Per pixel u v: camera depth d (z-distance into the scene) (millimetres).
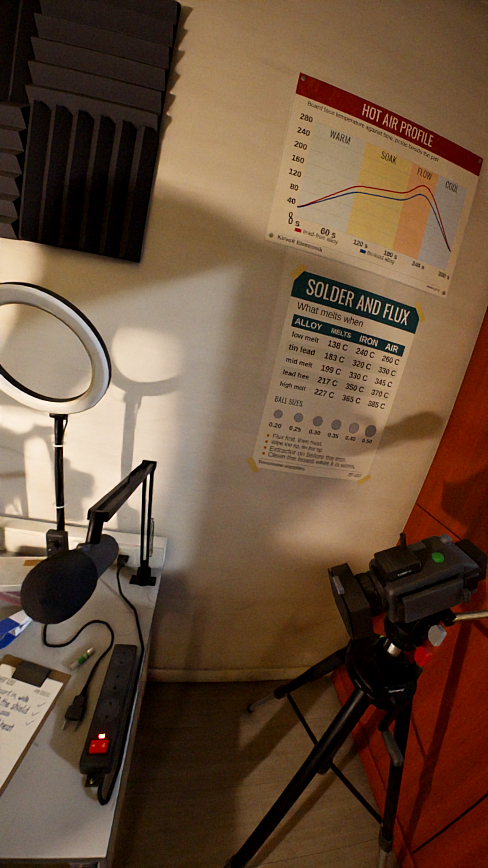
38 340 643
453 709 645
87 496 779
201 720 947
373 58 554
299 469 839
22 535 712
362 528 956
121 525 821
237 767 827
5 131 481
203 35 503
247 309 693
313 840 676
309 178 617
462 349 809
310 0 503
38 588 180
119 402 716
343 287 707
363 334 749
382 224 670
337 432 825
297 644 1106
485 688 586
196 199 604
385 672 372
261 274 673
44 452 724
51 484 753
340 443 836
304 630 1083
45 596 178
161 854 604
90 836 295
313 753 404
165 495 811
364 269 699
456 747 608
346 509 920
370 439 851
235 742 897
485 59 577
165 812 688
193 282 657
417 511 936
